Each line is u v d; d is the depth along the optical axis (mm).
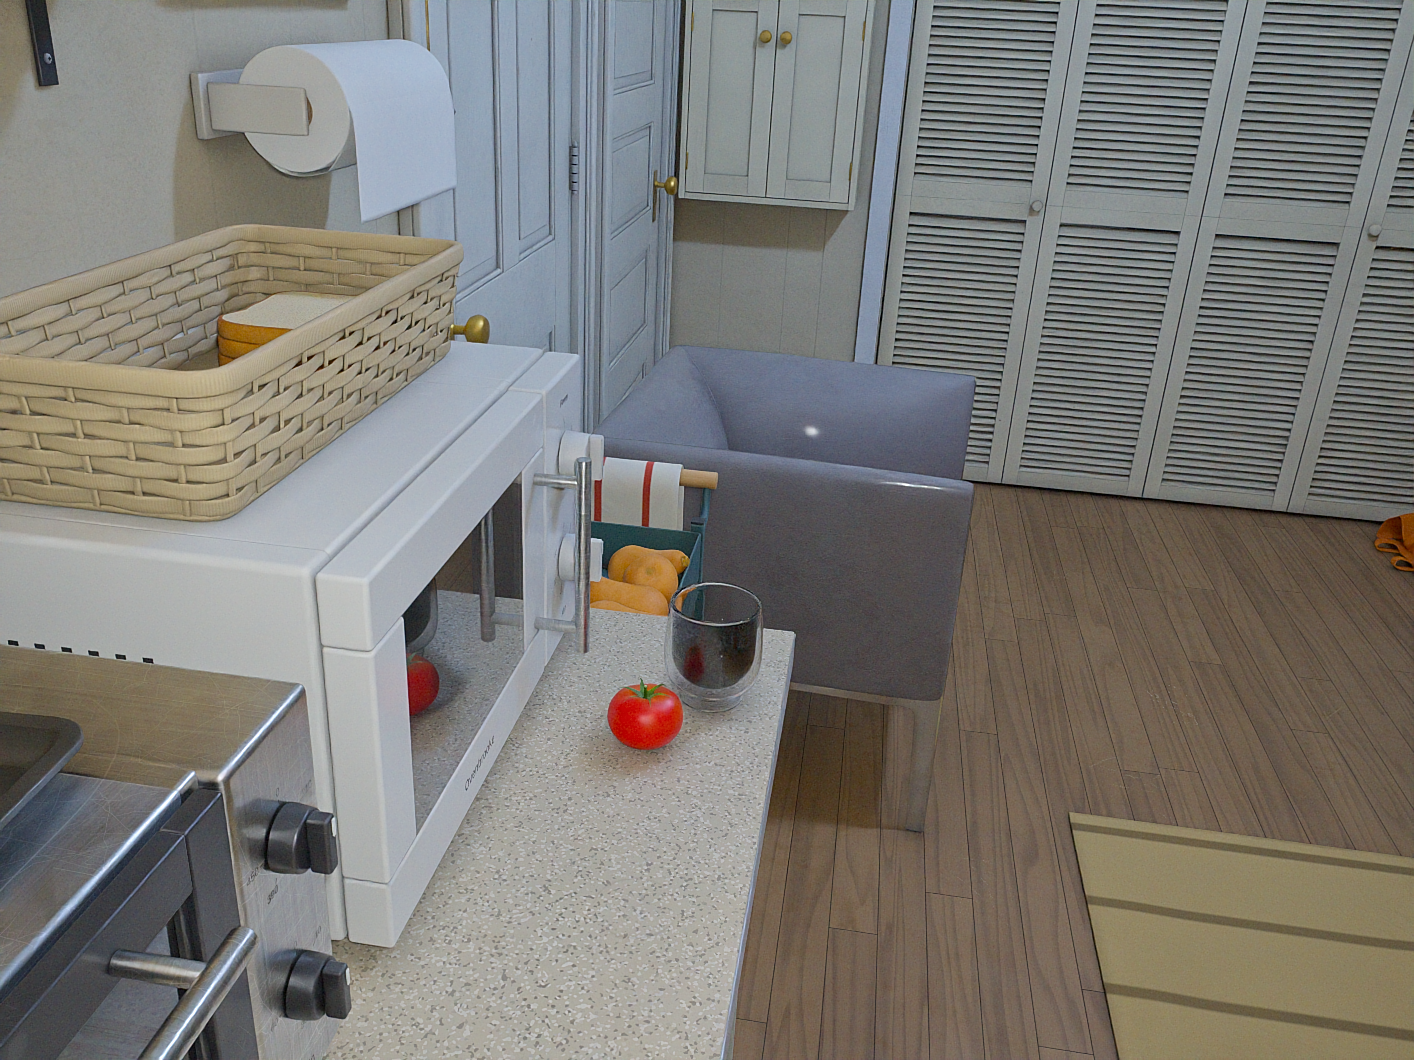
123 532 633
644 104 3178
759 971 1929
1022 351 3785
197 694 539
